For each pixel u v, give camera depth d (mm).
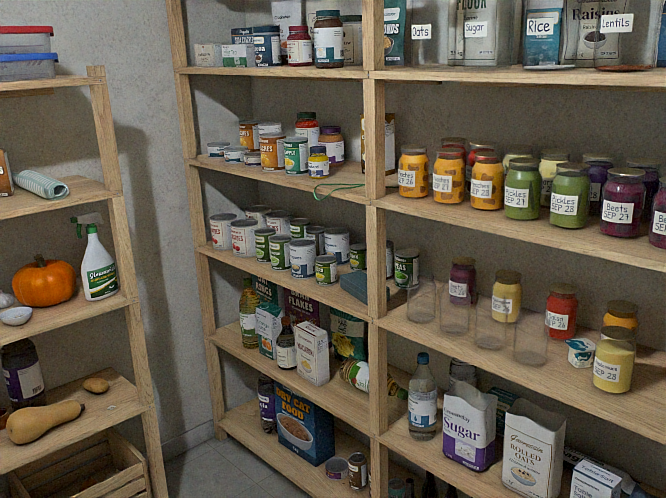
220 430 2621
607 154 1379
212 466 2480
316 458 2287
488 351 1502
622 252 1147
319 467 2299
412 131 1879
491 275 1792
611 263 1517
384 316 1710
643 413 1238
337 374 2159
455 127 1759
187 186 2298
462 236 1835
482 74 1267
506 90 1612
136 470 2064
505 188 1361
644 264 1117
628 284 1498
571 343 1418
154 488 2129
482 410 1690
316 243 2163
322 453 2303
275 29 1855
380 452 1835
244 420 2602
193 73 2078
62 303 1876
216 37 2281
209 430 2640
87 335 2183
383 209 1612
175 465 2493
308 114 2036
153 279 2315
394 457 2328
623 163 1436
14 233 1944
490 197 1421
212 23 2258
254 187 2544
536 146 1588
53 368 2123
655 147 1376
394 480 2044
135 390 2104
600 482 1383
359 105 2016
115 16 2015
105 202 2125
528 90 1567
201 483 2386
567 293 1497
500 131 1655
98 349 2223
